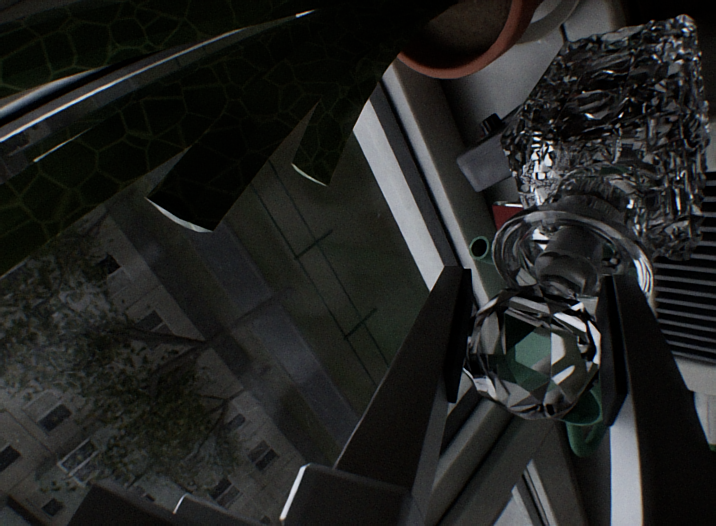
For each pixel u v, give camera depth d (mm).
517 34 212
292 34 178
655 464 56
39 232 123
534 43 297
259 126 149
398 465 67
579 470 626
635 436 61
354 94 210
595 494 635
